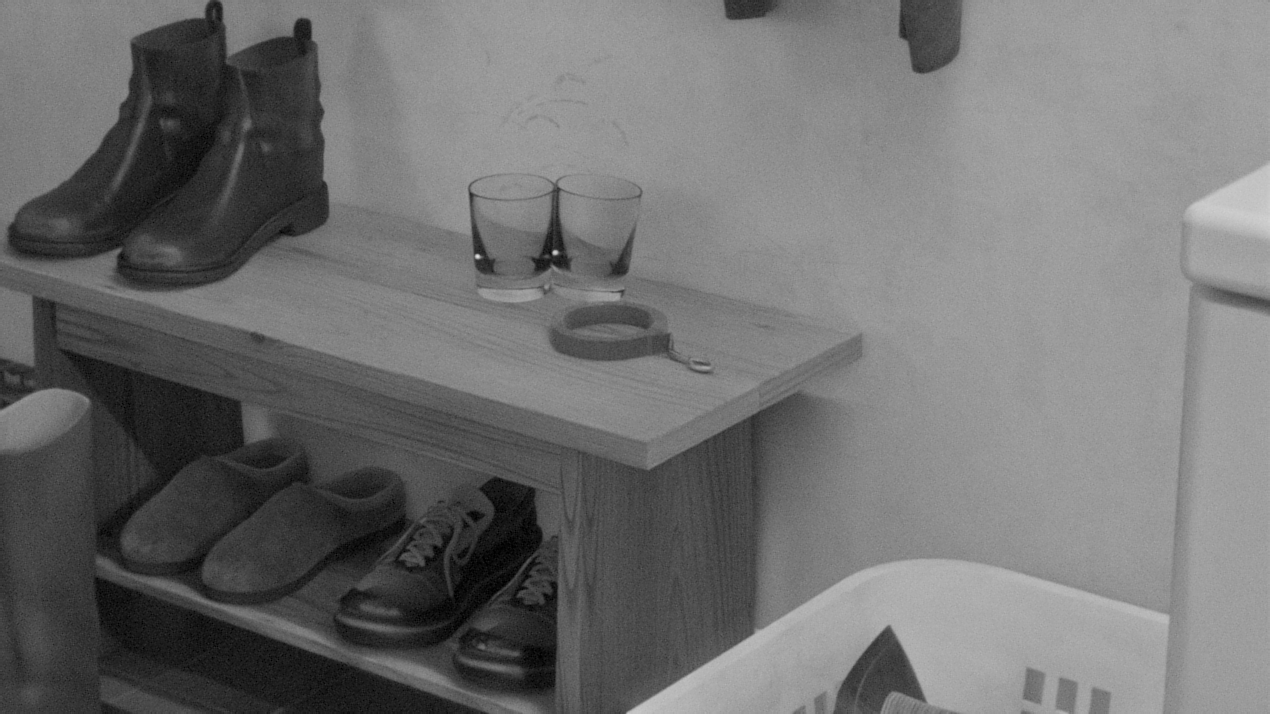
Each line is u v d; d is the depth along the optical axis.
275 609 3.213
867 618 2.970
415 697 3.342
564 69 3.199
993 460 3.023
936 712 2.756
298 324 3.050
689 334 3.023
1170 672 2.251
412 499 3.498
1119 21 2.809
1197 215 2.126
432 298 3.119
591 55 3.174
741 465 3.099
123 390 3.371
